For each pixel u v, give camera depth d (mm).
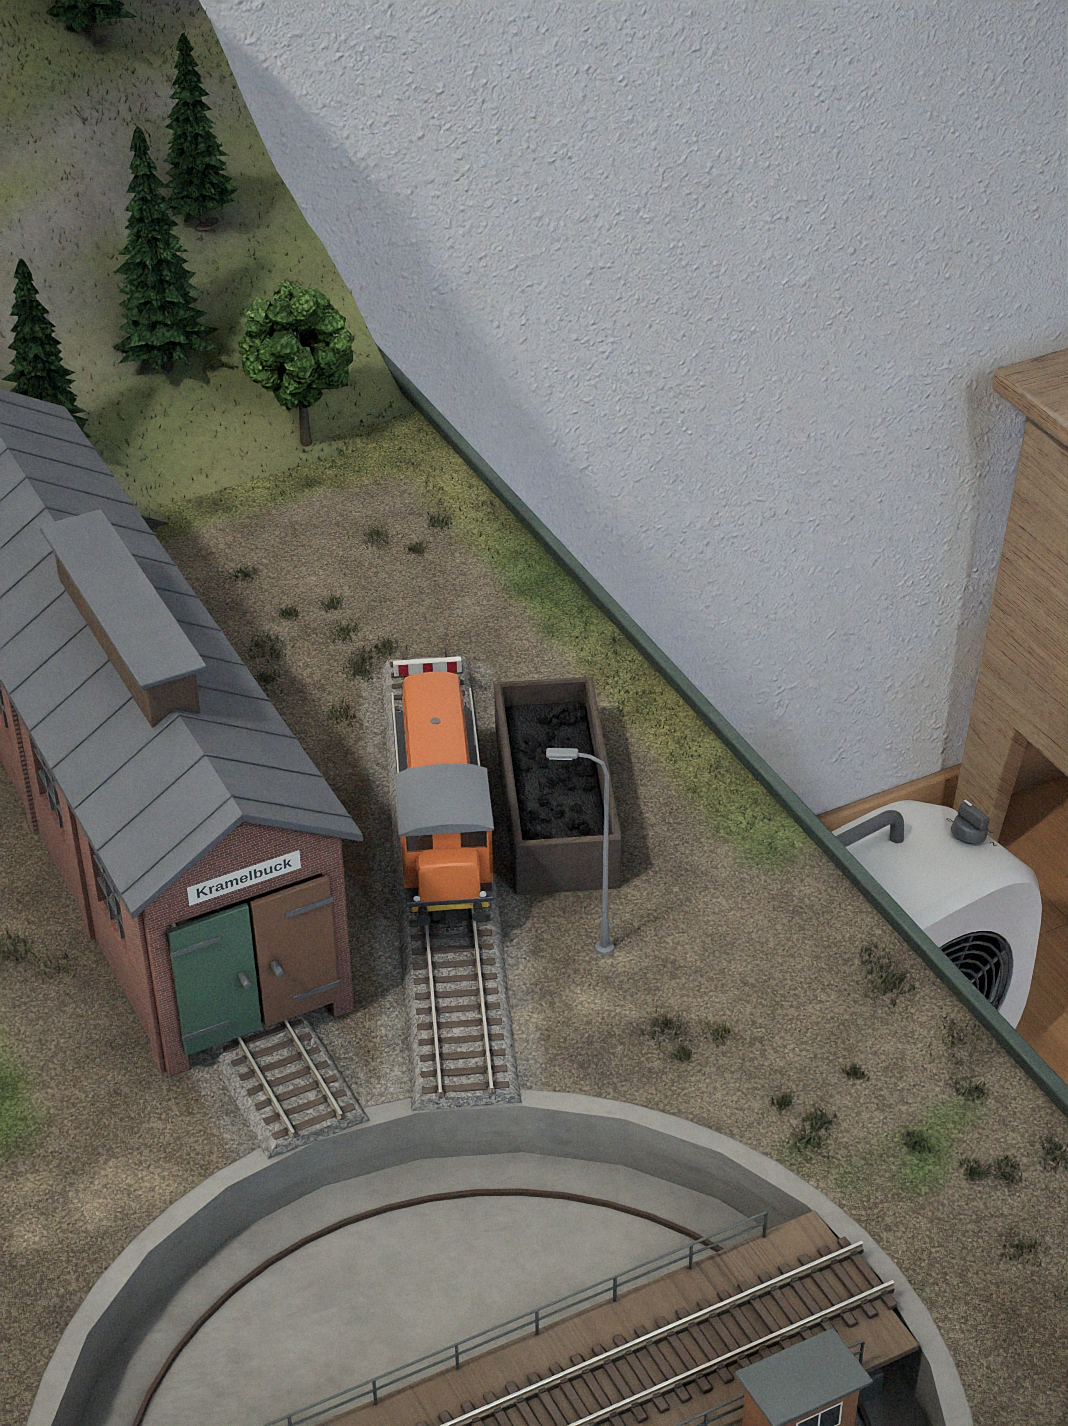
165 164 1211
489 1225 812
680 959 877
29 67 1181
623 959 878
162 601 836
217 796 783
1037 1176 795
